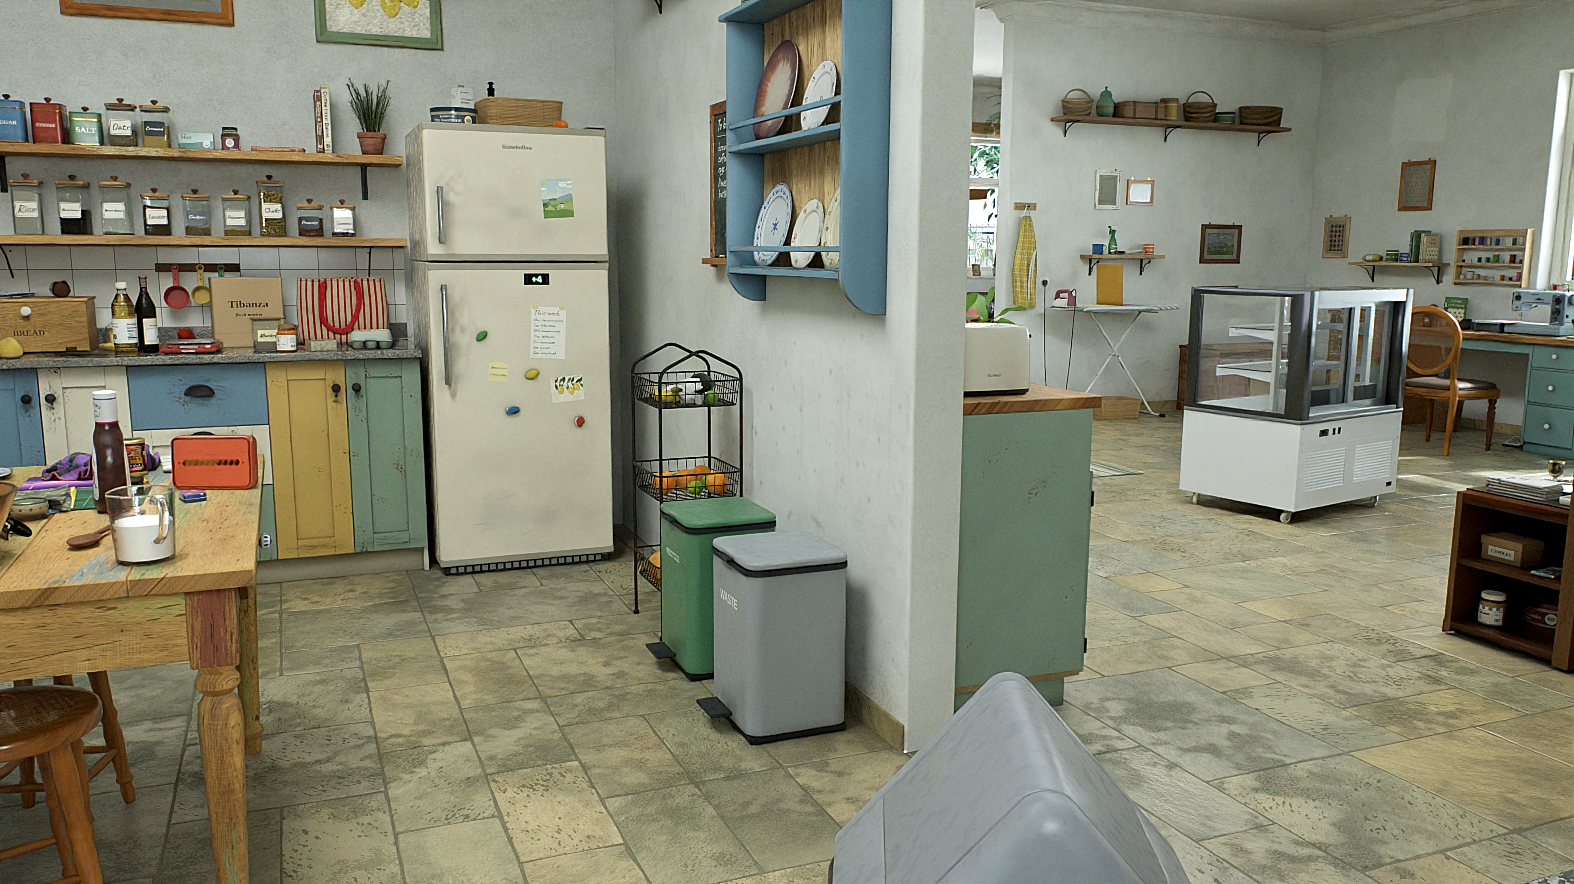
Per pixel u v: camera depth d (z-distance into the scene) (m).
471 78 5.160
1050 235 9.333
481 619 4.238
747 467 4.107
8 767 2.673
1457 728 3.319
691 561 3.583
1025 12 8.901
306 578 4.721
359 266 5.097
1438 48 9.091
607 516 4.978
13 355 4.197
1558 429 7.701
